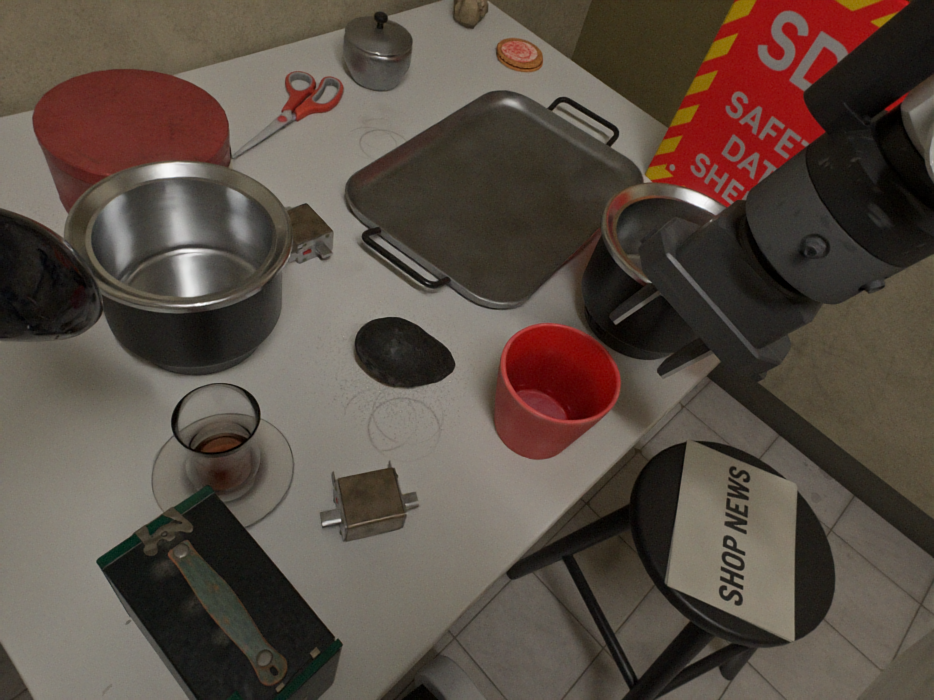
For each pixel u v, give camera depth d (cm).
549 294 77.6
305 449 60.0
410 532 57.3
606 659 127.5
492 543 58.2
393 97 94.5
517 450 63.0
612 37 149.1
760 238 39.8
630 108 104.8
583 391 64.2
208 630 40.8
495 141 92.7
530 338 61.9
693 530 95.8
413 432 63.1
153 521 43.9
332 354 66.7
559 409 67.1
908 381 139.5
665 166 91.7
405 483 59.9
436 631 53.1
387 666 50.9
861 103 35.6
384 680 50.3
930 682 10.3
